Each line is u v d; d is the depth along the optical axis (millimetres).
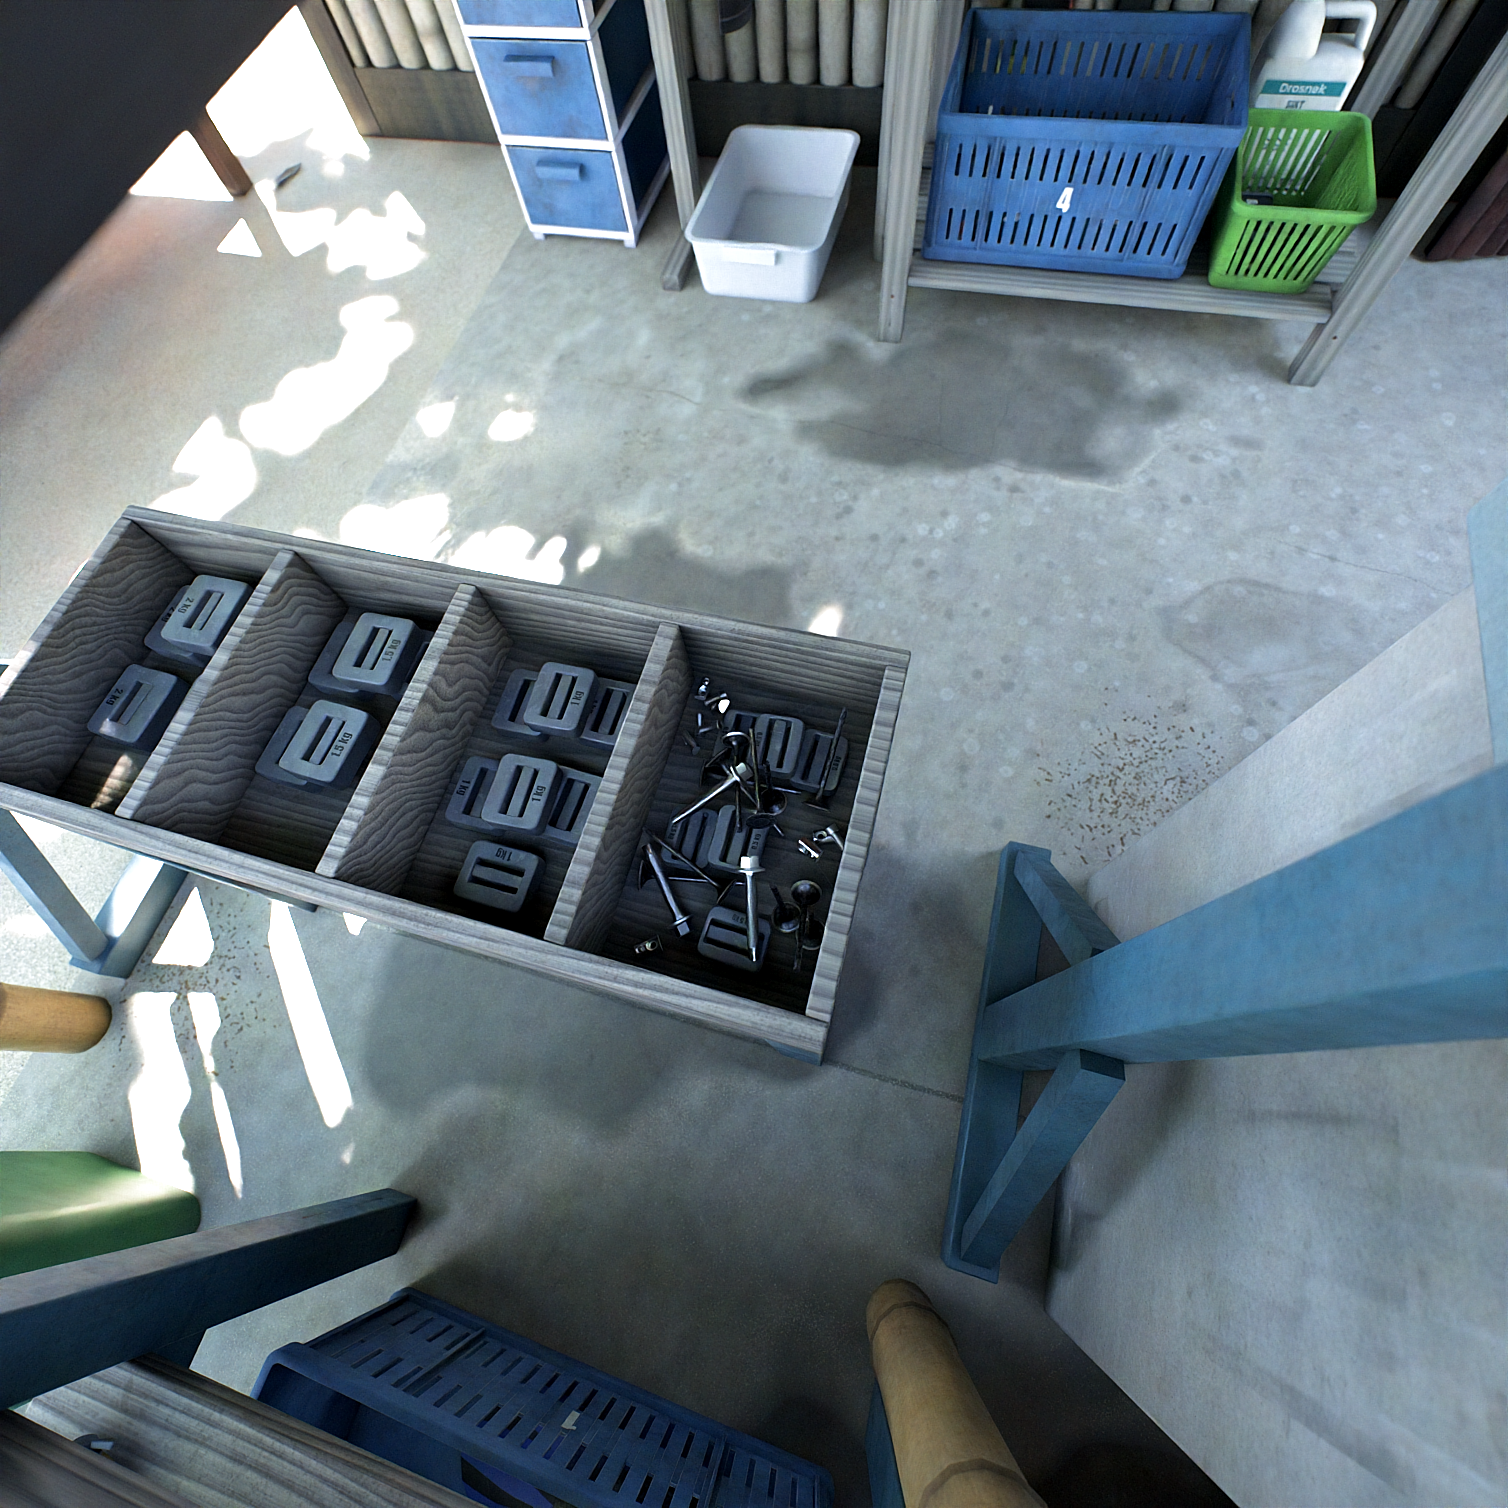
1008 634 1352
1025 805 1220
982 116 1312
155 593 930
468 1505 592
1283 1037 404
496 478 1633
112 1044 1207
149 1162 1128
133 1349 642
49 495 1751
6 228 126
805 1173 1037
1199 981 437
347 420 1757
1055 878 957
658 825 780
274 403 1807
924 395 1609
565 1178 1064
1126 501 1445
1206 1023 426
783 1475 869
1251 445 1470
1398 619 1288
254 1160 1114
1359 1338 434
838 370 1665
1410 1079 438
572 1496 705
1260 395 1518
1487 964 244
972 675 1325
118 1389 632
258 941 1254
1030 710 1287
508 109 1693
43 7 124
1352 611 1303
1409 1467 383
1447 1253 388
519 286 1896
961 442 1546
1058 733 1265
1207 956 434
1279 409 1499
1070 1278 880
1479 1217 375
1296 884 361
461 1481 926
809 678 775
